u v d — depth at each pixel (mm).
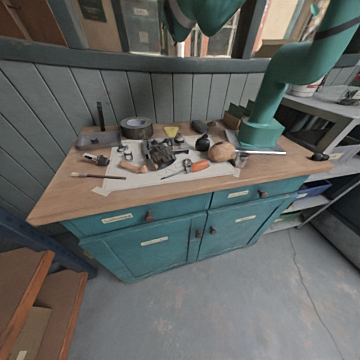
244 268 1021
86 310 848
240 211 610
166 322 818
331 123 1072
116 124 716
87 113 656
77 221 405
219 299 895
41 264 592
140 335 785
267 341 795
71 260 753
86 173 431
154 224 508
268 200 615
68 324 715
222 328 813
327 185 945
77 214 345
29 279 558
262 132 529
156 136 630
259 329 821
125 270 705
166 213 500
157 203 447
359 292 981
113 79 601
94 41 3249
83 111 648
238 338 793
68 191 377
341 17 299
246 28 625
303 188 1038
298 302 914
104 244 493
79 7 2959
